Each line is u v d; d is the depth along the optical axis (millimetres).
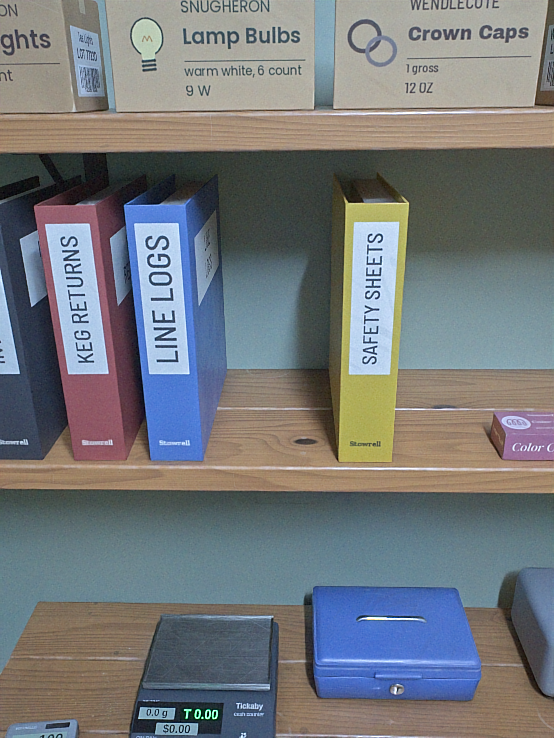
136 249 648
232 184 890
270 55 592
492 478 728
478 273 929
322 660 944
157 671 935
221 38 585
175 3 572
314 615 1029
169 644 981
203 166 882
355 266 648
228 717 888
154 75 594
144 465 739
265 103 608
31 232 718
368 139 589
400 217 627
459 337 969
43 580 1181
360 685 955
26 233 705
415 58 594
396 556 1135
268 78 600
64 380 708
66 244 648
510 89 597
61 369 703
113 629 1107
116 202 715
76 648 1070
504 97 600
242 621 1022
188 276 658
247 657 956
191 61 591
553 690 944
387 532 1115
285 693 985
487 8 573
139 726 881
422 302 949
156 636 990
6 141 599
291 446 774
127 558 1155
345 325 673
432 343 974
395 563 1141
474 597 1166
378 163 873
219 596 1183
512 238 908
